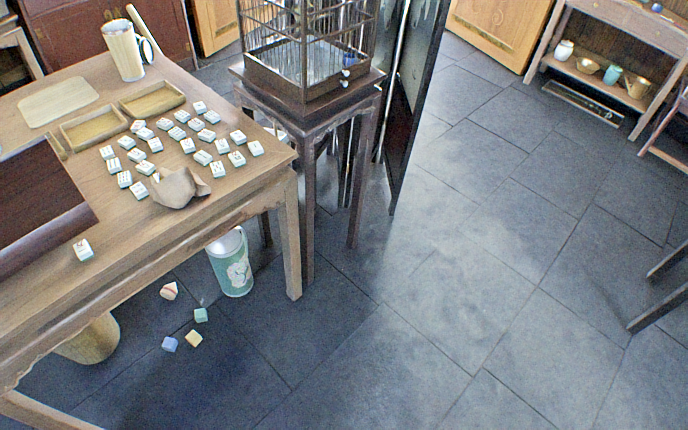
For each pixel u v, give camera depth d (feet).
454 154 6.916
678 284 5.336
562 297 5.094
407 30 4.677
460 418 4.026
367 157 4.007
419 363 4.407
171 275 4.940
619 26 6.679
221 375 4.171
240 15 2.838
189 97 3.331
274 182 3.007
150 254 2.493
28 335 2.058
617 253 5.661
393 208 5.701
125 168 2.710
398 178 5.211
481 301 4.988
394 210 5.742
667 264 5.009
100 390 3.930
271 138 3.021
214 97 3.346
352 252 5.368
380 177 6.398
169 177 2.387
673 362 4.500
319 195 6.040
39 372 3.962
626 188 6.685
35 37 5.445
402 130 5.042
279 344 4.448
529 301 5.026
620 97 7.516
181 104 3.256
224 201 2.692
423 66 4.087
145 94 3.303
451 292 5.049
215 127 3.072
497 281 5.205
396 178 5.327
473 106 8.004
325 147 6.246
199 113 3.135
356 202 4.581
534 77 9.131
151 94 3.308
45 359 4.068
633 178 6.896
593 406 4.135
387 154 6.005
